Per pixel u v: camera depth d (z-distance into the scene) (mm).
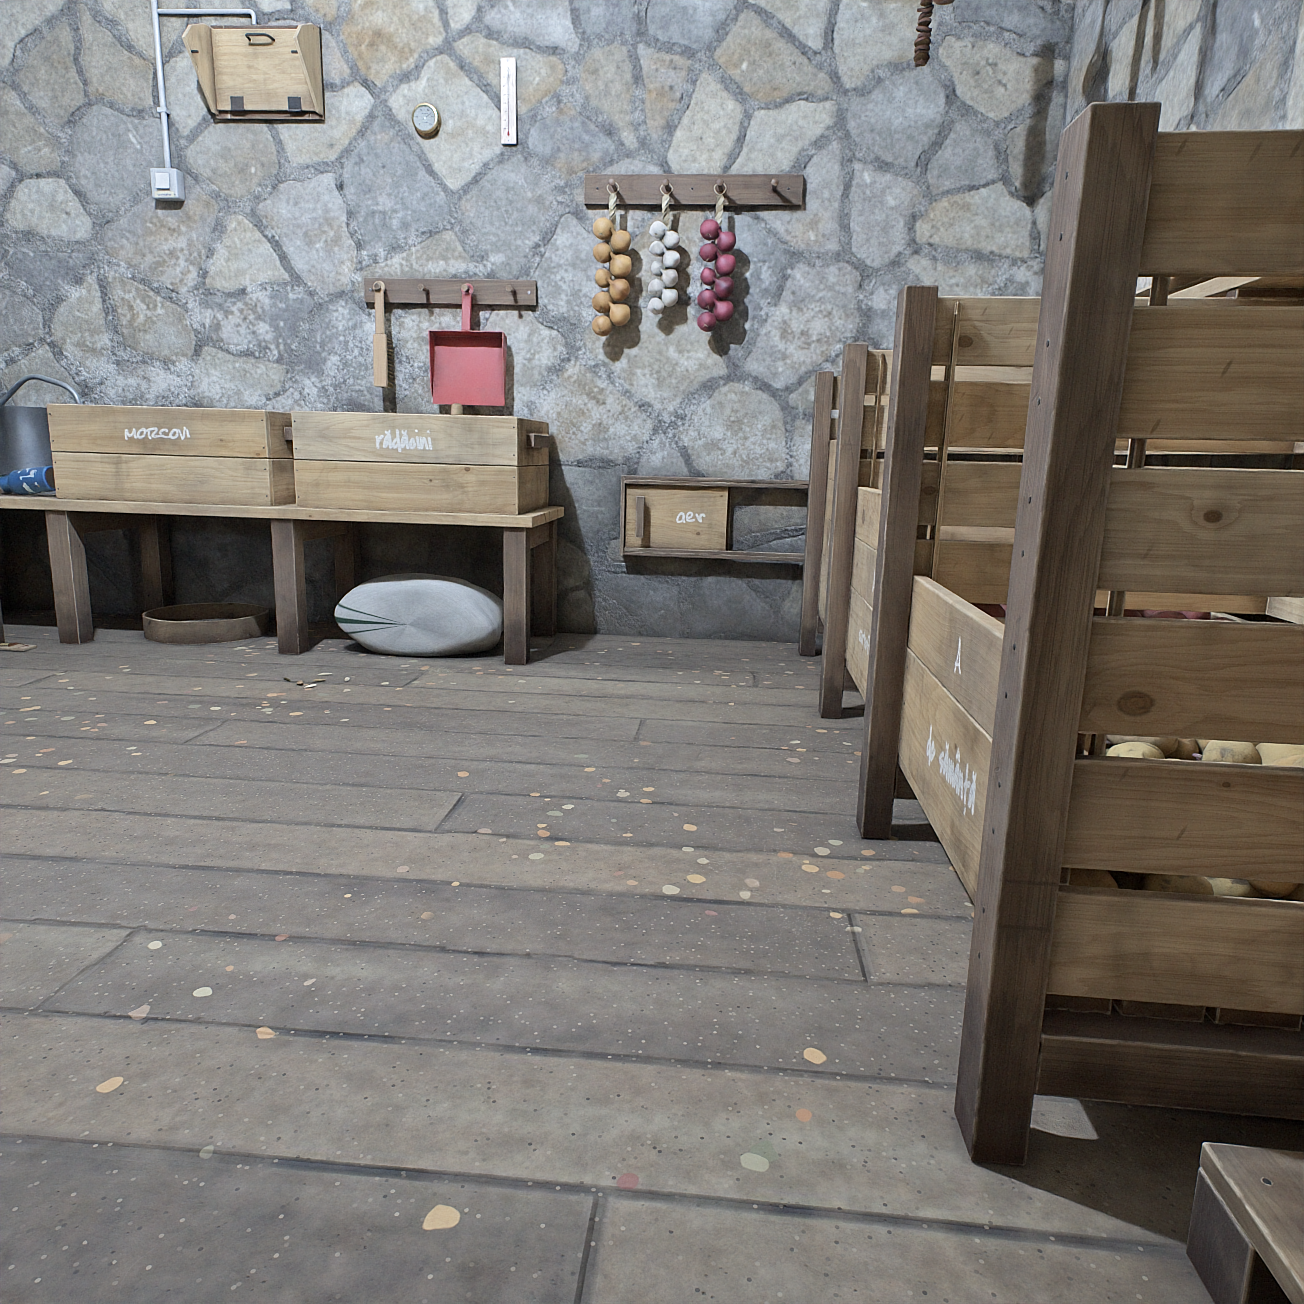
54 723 1880
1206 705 700
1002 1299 650
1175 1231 713
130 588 3051
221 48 2657
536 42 2610
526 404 2813
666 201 2598
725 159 2624
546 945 1088
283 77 2656
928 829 1460
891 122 2563
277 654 2538
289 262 2793
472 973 1027
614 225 2623
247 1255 668
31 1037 903
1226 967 739
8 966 1022
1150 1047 739
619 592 2898
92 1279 648
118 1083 842
